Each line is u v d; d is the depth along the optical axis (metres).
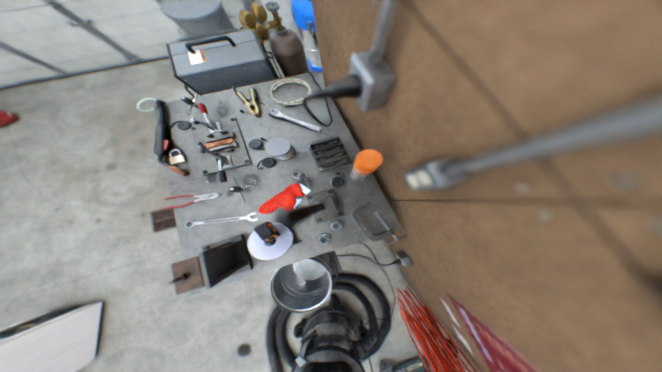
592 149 0.117
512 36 0.129
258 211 0.550
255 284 1.215
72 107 1.607
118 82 1.699
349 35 0.375
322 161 0.574
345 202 0.563
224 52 0.745
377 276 1.242
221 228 0.533
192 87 0.780
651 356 0.136
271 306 1.178
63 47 1.479
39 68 1.575
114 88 1.677
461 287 0.409
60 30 1.374
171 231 1.307
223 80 0.787
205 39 0.700
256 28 0.653
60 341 0.962
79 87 1.674
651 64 0.086
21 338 0.858
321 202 0.488
